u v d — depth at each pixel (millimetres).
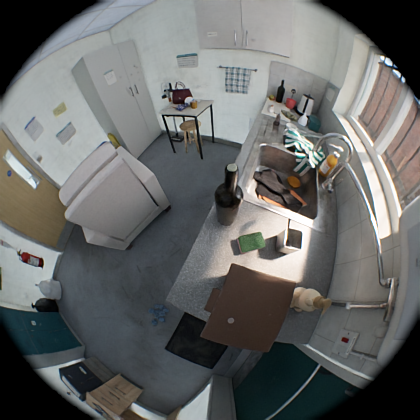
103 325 973
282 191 708
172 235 1461
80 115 1039
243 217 526
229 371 742
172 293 421
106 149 659
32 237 788
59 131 852
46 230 1057
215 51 783
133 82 1174
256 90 1088
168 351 891
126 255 1384
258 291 259
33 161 623
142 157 2077
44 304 679
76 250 1425
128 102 1330
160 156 2032
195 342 944
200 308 394
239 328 225
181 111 1305
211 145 2047
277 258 447
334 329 204
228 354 860
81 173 598
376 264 171
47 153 811
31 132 423
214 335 221
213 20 321
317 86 671
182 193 1684
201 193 1663
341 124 476
